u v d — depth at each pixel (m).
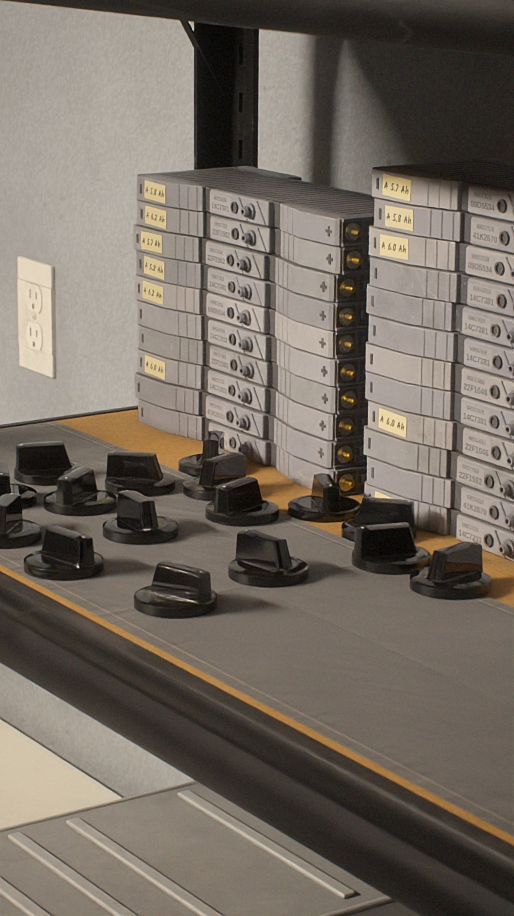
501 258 1.441
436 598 1.396
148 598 1.365
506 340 1.445
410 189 1.496
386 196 1.519
